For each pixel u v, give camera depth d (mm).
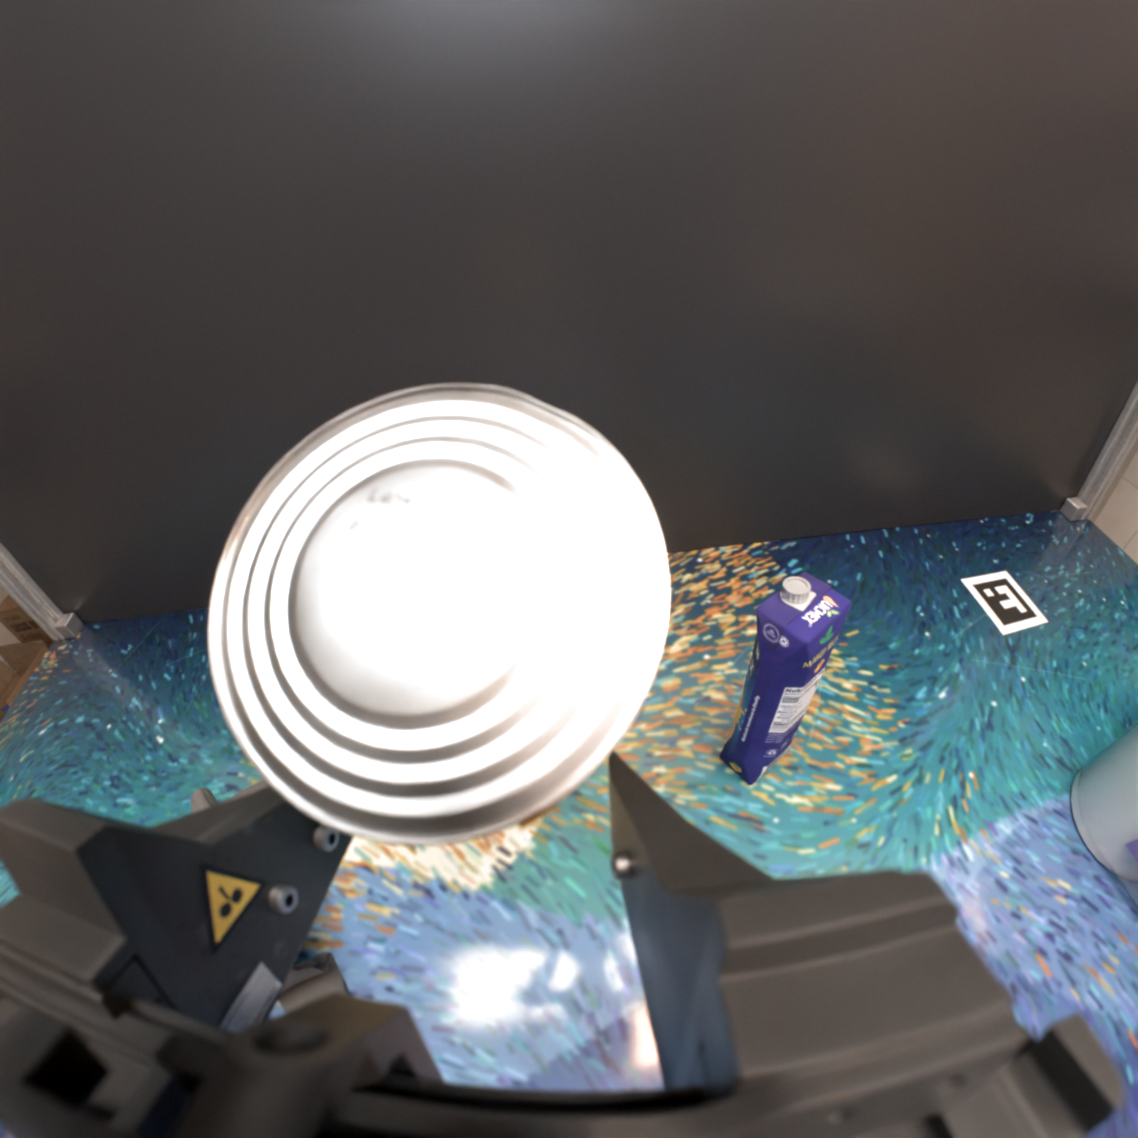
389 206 266
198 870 57
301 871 82
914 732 335
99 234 221
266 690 64
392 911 268
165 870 51
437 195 267
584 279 321
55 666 433
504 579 69
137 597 473
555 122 241
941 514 519
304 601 69
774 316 349
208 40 161
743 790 322
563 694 64
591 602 69
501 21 190
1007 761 298
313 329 317
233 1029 54
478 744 62
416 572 70
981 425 430
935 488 488
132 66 157
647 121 243
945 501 504
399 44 191
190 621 484
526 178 266
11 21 116
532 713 63
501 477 76
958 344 364
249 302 291
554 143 251
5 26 117
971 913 224
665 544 508
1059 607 406
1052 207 262
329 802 58
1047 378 387
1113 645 356
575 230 295
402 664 65
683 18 193
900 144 245
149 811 307
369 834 57
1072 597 414
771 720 273
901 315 346
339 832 97
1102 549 468
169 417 338
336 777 60
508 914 269
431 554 71
